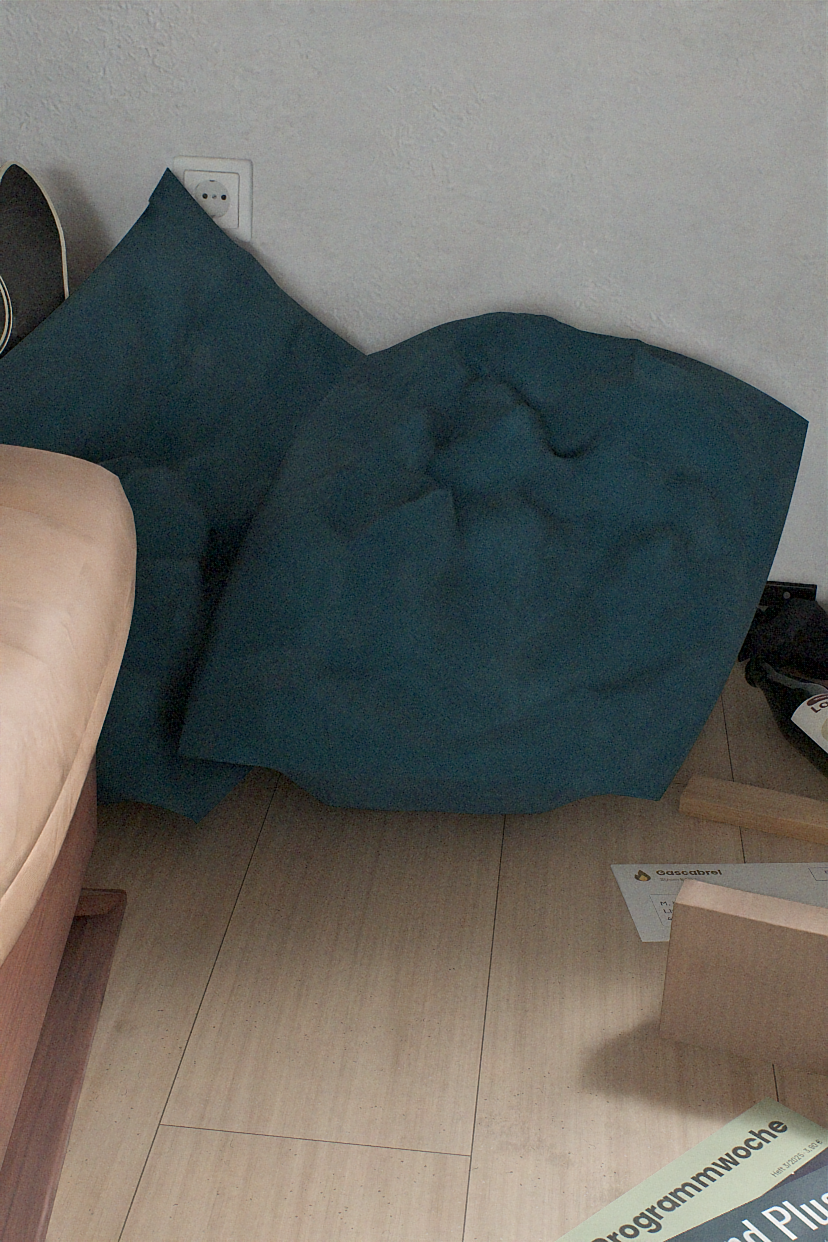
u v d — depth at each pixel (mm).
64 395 1565
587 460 1640
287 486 1575
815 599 1993
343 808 1572
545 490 1636
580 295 1898
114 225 1917
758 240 1862
